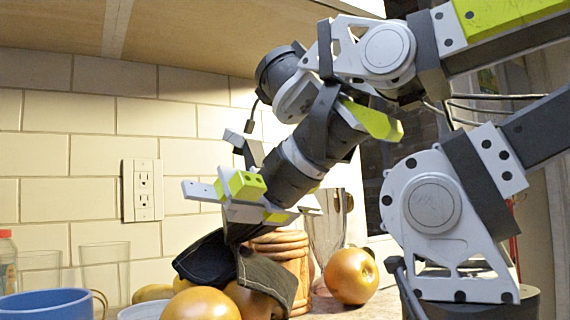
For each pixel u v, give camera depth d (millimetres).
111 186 546
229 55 606
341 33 274
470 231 210
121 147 563
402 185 245
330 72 277
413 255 233
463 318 195
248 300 340
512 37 221
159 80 616
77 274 498
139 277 550
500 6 205
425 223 224
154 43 537
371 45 255
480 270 254
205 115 658
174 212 599
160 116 608
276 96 317
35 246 471
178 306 283
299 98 316
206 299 291
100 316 479
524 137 195
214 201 316
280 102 318
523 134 196
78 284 497
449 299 214
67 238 498
